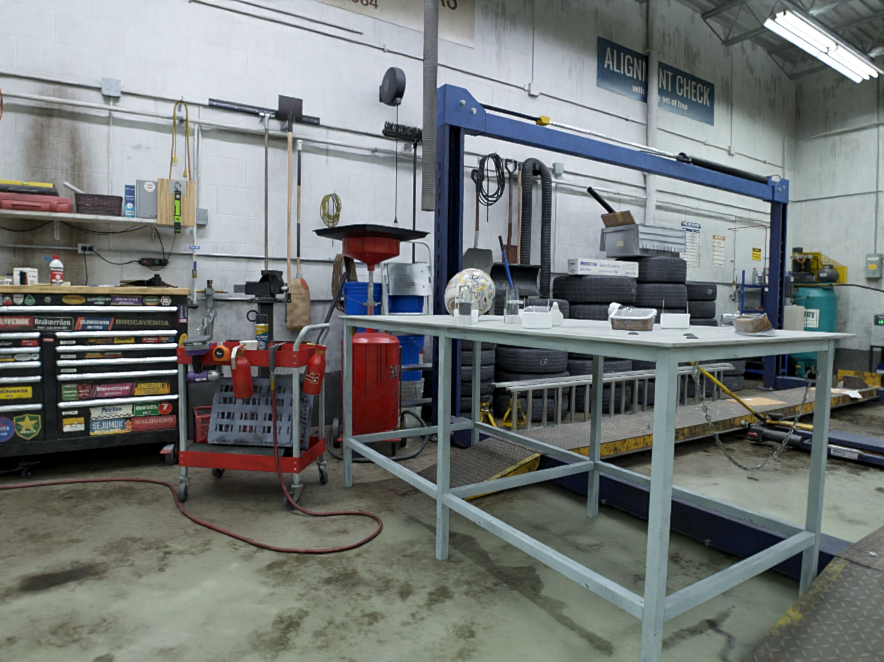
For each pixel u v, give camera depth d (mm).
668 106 6429
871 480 3077
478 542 2281
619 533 2379
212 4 3727
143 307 3074
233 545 2198
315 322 4286
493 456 3116
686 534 2253
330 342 4361
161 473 3077
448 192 4010
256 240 4011
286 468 2615
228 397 2736
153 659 1463
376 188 4497
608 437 3398
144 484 2884
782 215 6464
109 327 2998
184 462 2669
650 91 6138
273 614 1714
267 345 2884
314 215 4233
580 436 3418
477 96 4976
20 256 3248
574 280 4974
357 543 2215
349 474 2932
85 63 3363
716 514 2160
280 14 3999
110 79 3403
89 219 3272
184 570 1975
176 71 3653
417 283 4225
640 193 6239
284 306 4149
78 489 2767
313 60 4154
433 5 3584
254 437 2664
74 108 3350
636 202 6209
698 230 6866
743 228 7433
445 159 3843
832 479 3106
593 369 2538
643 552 2192
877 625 1463
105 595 1777
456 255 4024
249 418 2694
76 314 2909
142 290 3052
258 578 1939
